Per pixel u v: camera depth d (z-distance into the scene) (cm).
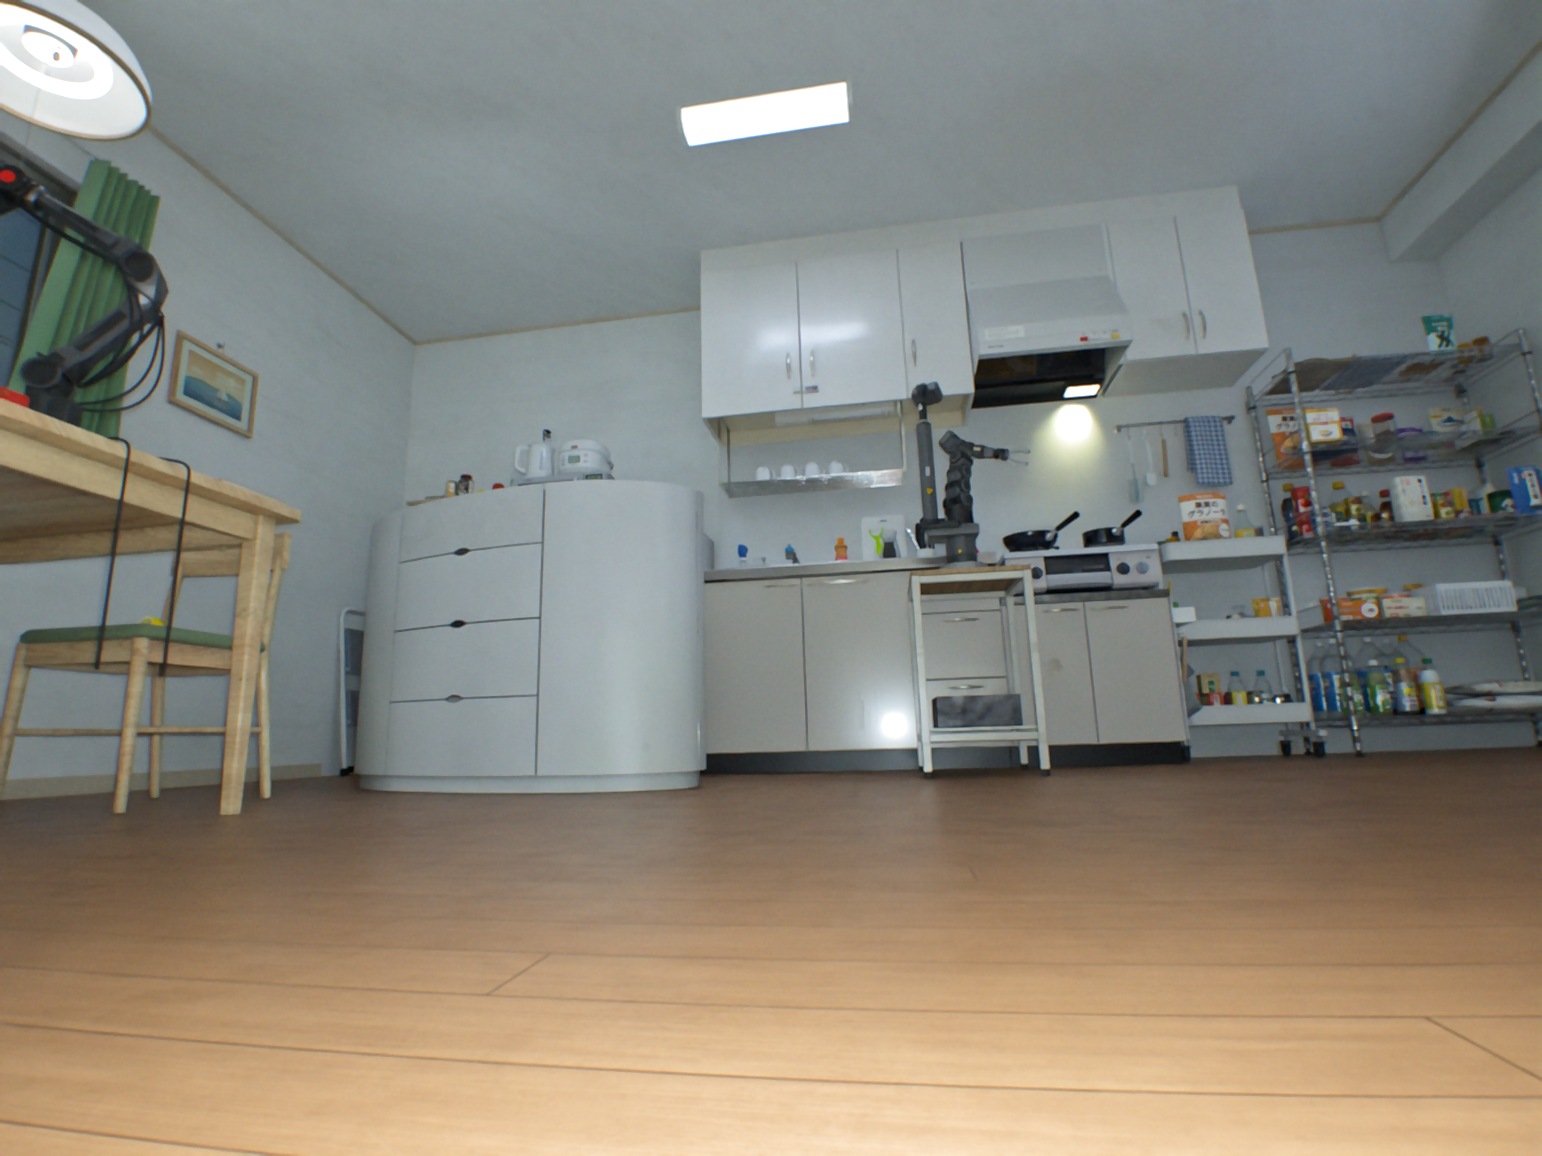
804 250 348.7
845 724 286.3
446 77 258.2
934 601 289.5
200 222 292.9
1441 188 301.4
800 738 288.1
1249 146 297.8
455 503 235.3
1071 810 135.3
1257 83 267.4
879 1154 27.2
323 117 272.7
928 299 331.4
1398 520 284.4
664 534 225.4
